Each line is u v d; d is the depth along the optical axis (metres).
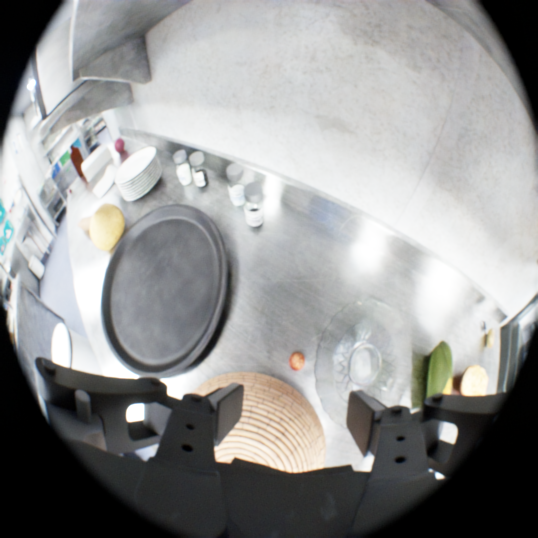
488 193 0.120
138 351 0.210
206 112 0.394
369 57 0.165
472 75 0.062
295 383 0.211
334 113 0.253
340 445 0.139
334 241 0.362
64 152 1.720
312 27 0.176
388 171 0.255
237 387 0.073
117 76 0.279
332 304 0.285
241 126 0.371
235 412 0.064
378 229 0.315
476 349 0.139
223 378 0.199
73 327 0.730
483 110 0.073
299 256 0.342
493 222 0.124
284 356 0.237
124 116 0.685
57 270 1.009
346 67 0.194
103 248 0.302
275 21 0.191
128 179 0.374
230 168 0.366
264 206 0.419
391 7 0.094
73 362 0.286
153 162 0.452
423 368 0.183
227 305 0.284
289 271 0.324
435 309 0.246
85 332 0.768
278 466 0.093
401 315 0.257
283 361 0.232
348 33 0.158
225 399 0.056
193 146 0.485
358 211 0.331
